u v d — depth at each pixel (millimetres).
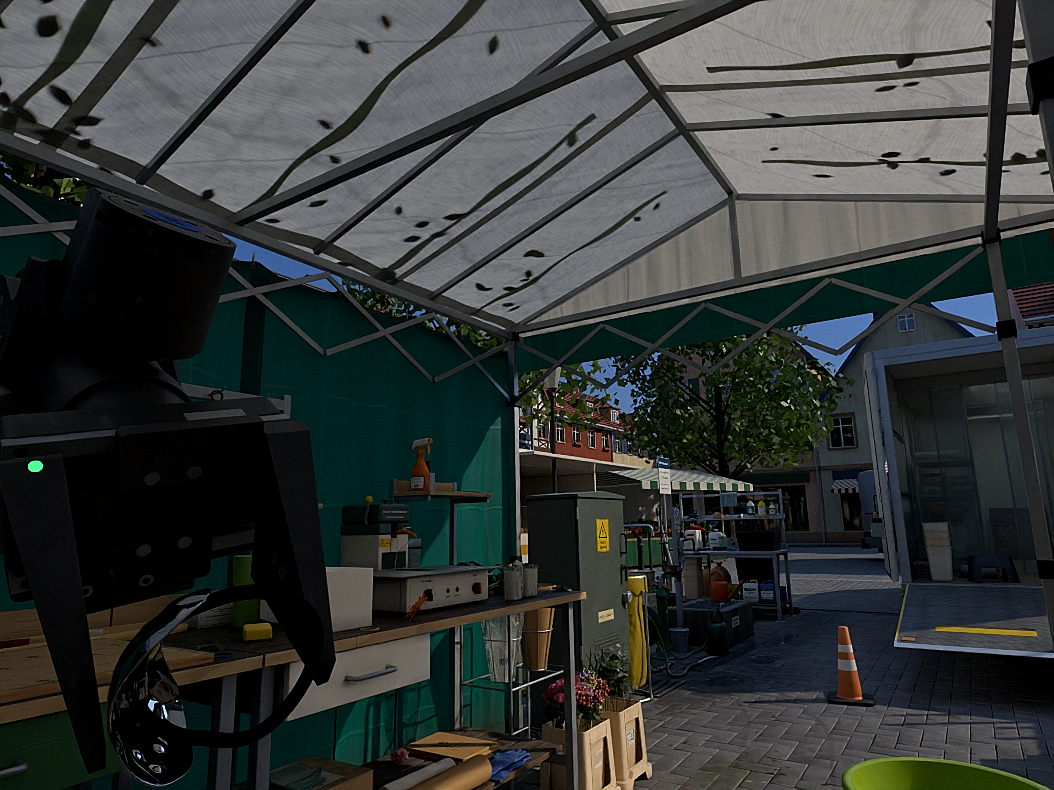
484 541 3747
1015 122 2298
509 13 2154
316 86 2178
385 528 2364
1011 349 2659
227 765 1427
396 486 2817
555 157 2832
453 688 2925
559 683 2840
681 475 18675
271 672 1540
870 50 2073
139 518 259
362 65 2154
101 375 294
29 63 1856
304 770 1922
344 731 2782
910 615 4928
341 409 2956
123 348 302
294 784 1832
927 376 7049
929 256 3035
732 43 2231
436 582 2166
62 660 205
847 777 1393
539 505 4038
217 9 1877
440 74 2285
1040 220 2675
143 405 272
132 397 284
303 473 276
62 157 2054
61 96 1973
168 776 215
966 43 1936
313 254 2838
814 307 3284
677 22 1580
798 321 3317
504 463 3939
